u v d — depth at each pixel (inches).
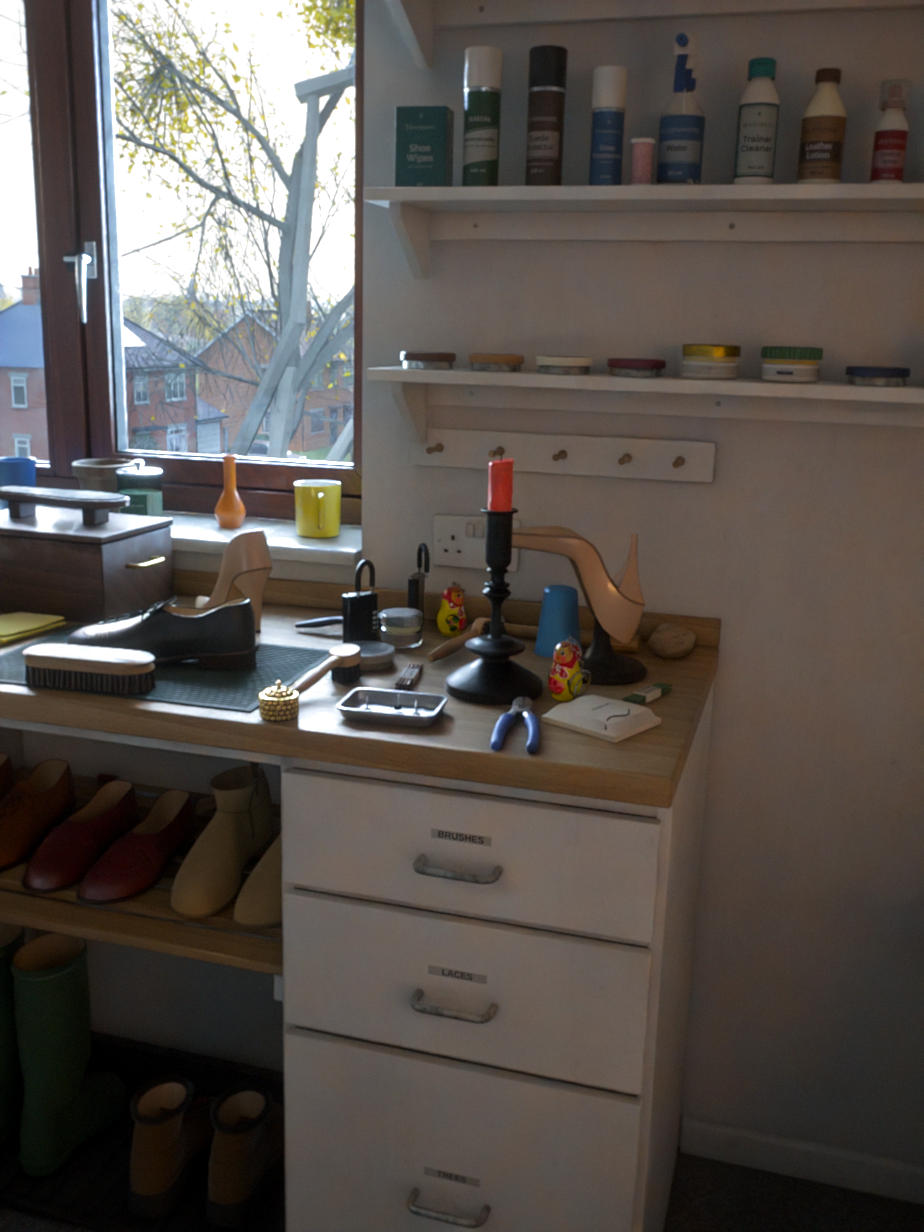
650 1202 61.51
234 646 63.77
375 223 73.01
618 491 72.29
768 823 74.13
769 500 69.83
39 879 68.49
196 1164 76.43
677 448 69.93
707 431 69.99
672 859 55.27
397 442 75.70
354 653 62.74
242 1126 71.40
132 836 70.70
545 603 68.88
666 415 70.47
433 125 65.99
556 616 68.56
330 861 57.93
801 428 68.43
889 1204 75.97
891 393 60.78
